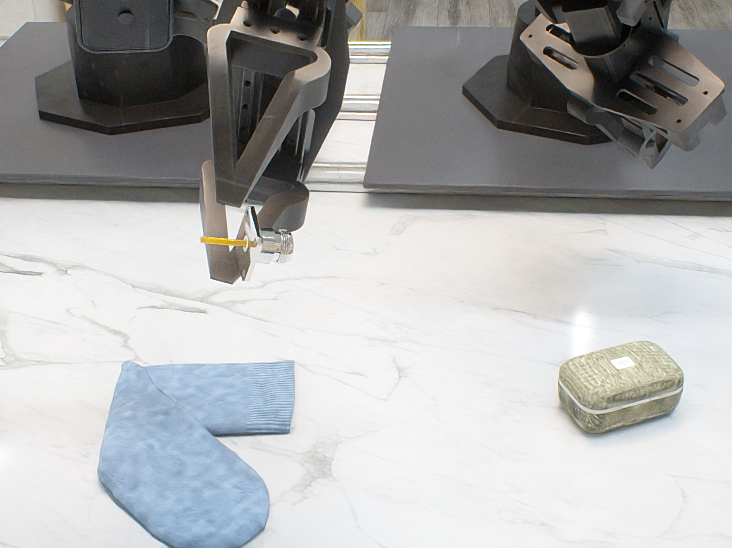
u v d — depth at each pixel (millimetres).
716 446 657
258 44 457
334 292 810
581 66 722
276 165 529
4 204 938
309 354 745
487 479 637
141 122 992
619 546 591
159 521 605
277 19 465
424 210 913
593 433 670
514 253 851
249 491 624
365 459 654
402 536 600
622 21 644
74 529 610
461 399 700
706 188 880
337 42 501
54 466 655
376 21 3537
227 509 612
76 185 965
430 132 981
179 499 620
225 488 626
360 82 1151
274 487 635
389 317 780
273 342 758
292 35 460
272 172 525
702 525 603
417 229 886
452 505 620
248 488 626
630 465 645
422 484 635
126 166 936
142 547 598
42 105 1029
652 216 896
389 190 937
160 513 610
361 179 934
